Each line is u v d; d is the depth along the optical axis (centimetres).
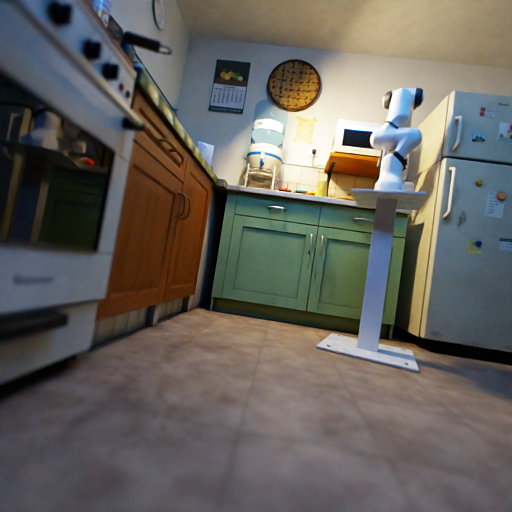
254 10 240.7
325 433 70.9
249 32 264.1
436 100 262.6
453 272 188.1
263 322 203.2
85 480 46.2
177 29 253.6
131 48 174.7
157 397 76.0
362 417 82.3
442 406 99.4
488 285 186.4
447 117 197.5
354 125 229.4
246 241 217.4
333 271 212.3
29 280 62.3
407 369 137.2
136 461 52.0
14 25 51.5
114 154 84.1
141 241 117.9
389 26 236.6
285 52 273.5
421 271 201.8
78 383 77.0
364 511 48.5
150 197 119.9
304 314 216.8
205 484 49.1
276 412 77.6
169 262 149.7
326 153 265.7
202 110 275.0
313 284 211.8
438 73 263.9
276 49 274.2
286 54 273.3
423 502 52.6
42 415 61.1
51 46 59.3
